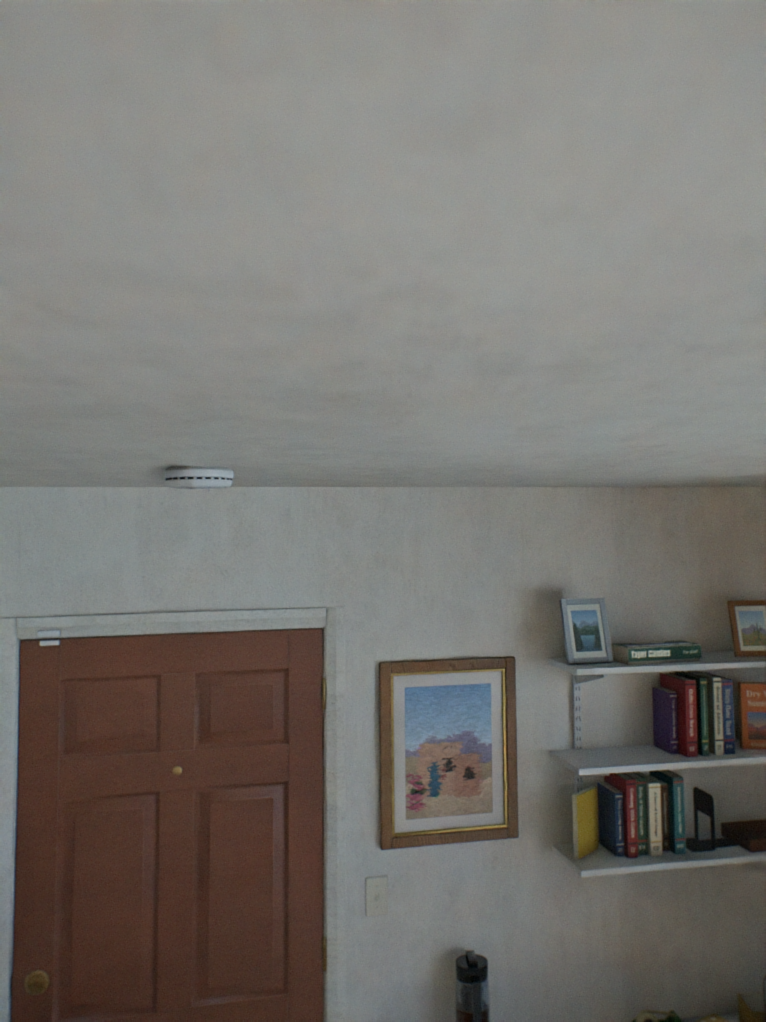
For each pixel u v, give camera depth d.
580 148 0.301
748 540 3.322
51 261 0.424
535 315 0.539
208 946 2.849
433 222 0.372
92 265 0.430
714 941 3.229
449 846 3.028
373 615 3.000
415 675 3.010
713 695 3.041
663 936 3.186
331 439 1.309
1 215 0.362
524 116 0.277
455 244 0.401
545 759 3.115
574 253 0.417
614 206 0.356
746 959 3.253
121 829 2.803
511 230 0.383
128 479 2.381
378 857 2.973
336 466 1.921
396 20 0.225
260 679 2.918
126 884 2.801
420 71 0.249
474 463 1.867
